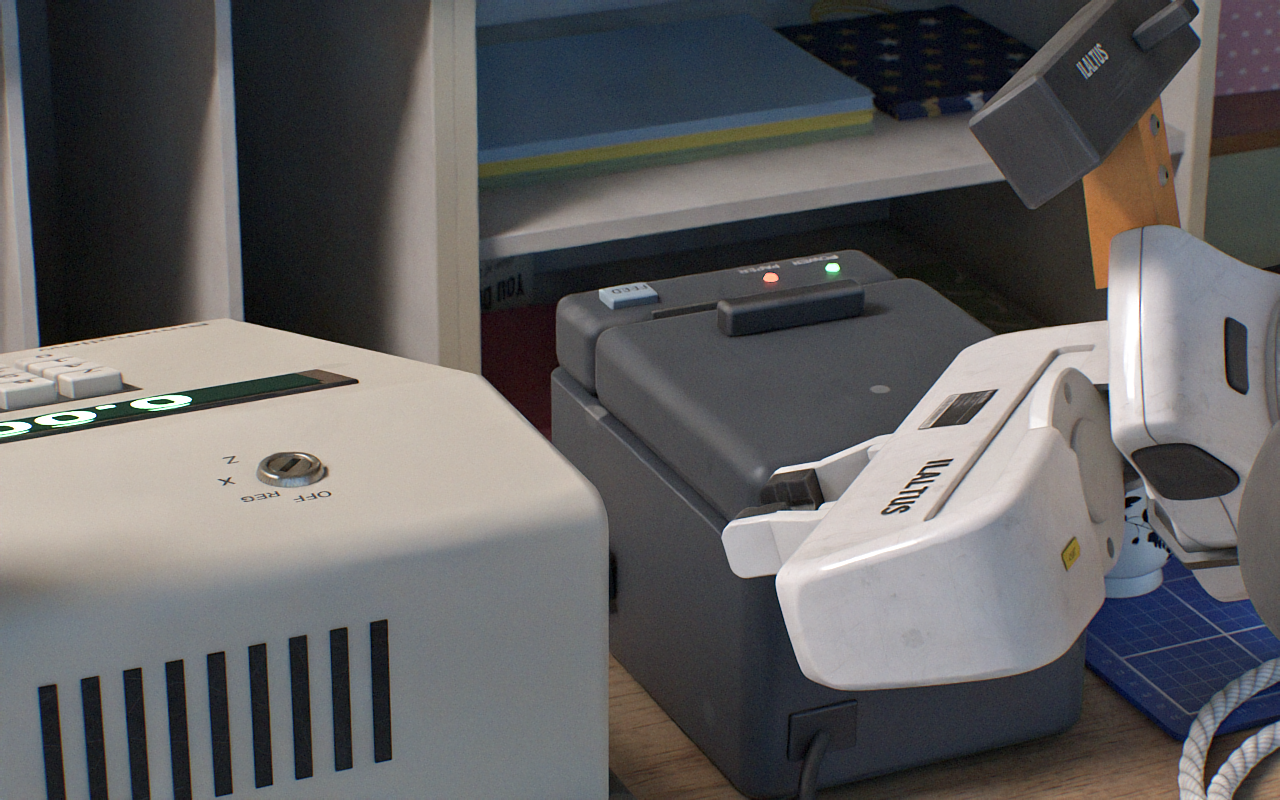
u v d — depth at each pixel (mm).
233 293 2498
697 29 2956
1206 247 904
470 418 988
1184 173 2837
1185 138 2827
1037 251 3097
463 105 2510
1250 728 1254
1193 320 887
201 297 2570
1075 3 2958
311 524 920
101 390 1074
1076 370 977
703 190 2680
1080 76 889
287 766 926
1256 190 3586
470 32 2489
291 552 908
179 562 899
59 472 951
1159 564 1340
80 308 2964
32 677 882
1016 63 2947
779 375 1211
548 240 2599
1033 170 878
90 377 1072
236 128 3003
